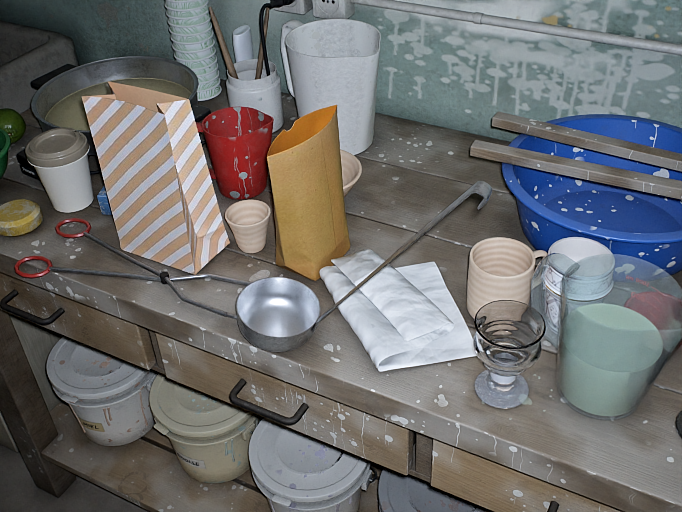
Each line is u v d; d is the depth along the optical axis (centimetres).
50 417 165.7
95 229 119.0
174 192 102.1
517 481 93.1
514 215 117.9
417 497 131.7
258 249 112.6
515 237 113.6
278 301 102.4
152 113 97.1
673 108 118.5
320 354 96.6
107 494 176.0
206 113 131.5
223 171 120.4
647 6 111.9
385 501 131.1
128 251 114.1
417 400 90.2
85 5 165.0
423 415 89.7
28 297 125.2
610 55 118.5
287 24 131.5
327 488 133.6
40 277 113.7
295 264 105.6
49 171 116.9
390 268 105.2
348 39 133.0
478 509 129.5
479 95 132.9
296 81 126.2
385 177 127.4
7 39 174.6
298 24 130.9
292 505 135.1
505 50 126.0
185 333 103.7
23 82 159.7
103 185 128.7
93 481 160.9
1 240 117.7
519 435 85.8
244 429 148.6
